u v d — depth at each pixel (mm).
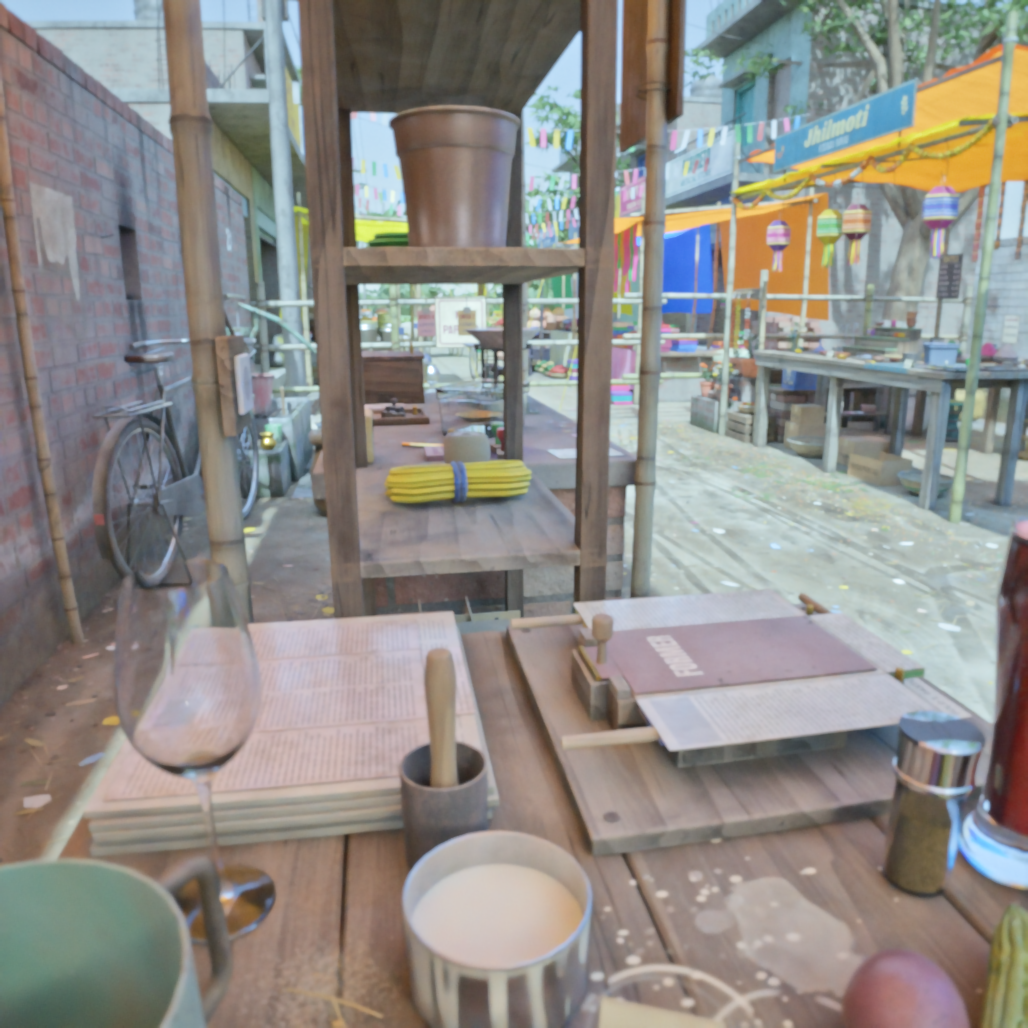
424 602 1653
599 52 804
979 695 2298
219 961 360
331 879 506
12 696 2308
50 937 316
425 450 1648
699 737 578
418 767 533
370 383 2575
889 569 3445
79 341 3010
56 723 2165
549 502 1186
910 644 2665
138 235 3805
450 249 833
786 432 6506
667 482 5216
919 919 463
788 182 5802
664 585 3272
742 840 542
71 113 2954
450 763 504
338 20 891
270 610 3017
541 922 420
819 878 502
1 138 2257
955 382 4369
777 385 7009
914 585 3240
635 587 1650
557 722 674
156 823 523
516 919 422
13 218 2324
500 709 729
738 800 562
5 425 2373
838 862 516
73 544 2866
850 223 4943
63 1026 328
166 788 544
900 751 475
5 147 2269
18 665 2372
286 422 5201
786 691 648
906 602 3052
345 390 850
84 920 316
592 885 500
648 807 556
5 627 2310
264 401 5216
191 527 4191
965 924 457
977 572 3391
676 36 1349
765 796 566
